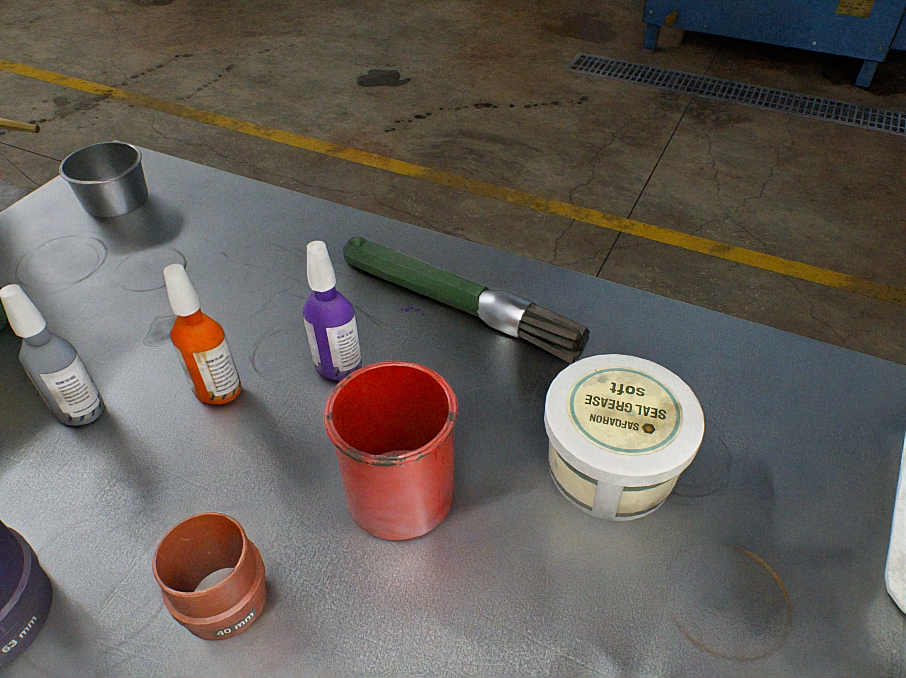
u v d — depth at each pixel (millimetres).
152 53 3067
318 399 545
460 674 403
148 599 436
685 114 2637
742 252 2064
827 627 419
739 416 529
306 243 682
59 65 2995
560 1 3420
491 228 2162
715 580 440
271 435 522
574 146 2488
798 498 479
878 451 505
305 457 508
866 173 2347
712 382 553
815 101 2690
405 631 420
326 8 3396
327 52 3052
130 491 490
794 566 445
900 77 2823
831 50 2692
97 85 2859
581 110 2668
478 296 586
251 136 2564
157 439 521
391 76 2884
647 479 423
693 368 563
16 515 478
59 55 3064
